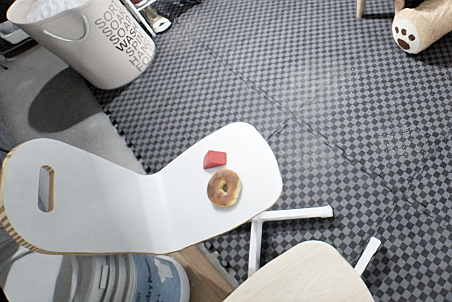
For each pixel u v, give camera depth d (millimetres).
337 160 1265
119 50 1363
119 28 1336
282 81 1511
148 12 1696
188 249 944
